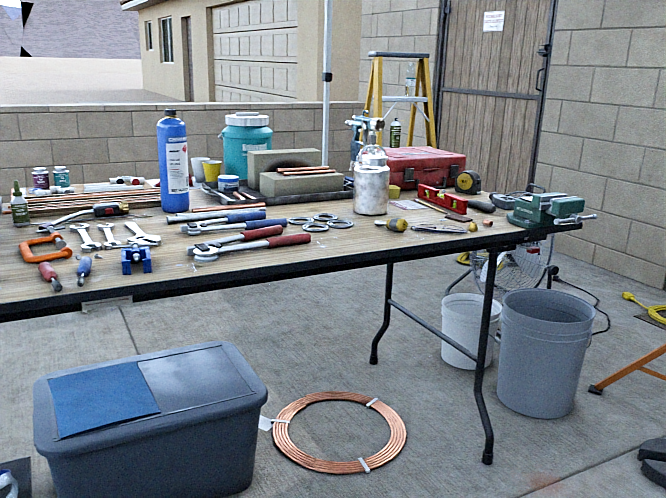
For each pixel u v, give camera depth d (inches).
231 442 59.76
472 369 89.54
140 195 65.46
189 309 108.11
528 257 100.95
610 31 128.09
